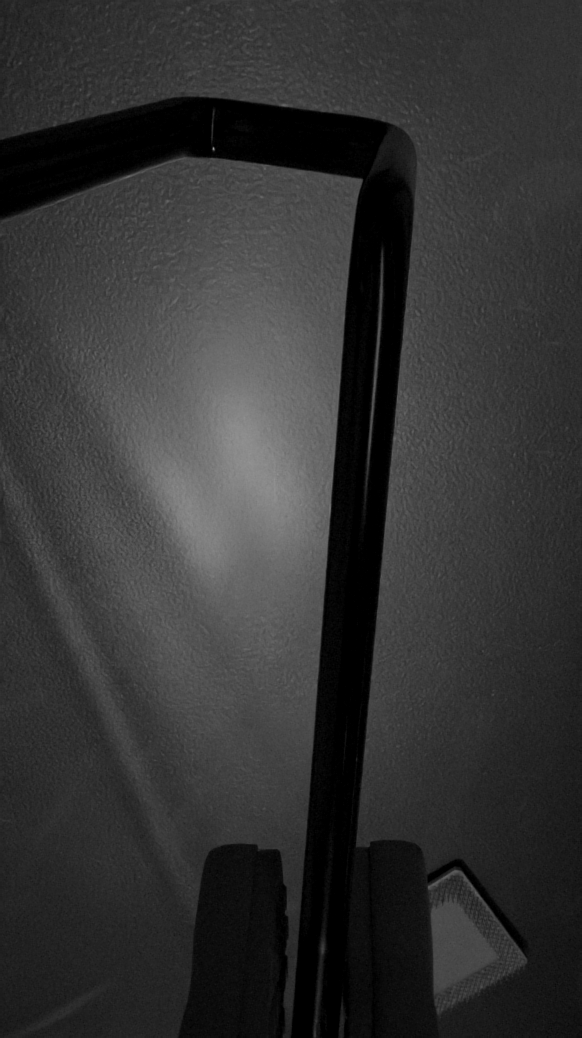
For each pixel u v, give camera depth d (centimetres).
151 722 37.9
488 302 30.6
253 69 28.1
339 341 31.3
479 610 35.2
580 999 43.7
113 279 30.8
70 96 28.5
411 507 33.7
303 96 28.3
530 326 30.9
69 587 35.6
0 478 33.8
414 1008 13.5
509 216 29.5
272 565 34.8
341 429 11.4
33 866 41.5
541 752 37.7
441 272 30.3
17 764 39.2
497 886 40.8
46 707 37.9
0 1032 46.1
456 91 28.1
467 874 40.6
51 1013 45.3
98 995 44.6
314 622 35.7
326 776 12.5
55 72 28.3
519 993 43.6
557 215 29.4
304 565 34.7
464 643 35.8
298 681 36.8
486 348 31.2
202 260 30.4
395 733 37.6
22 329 31.5
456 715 37.2
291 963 43.1
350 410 11.2
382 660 36.2
